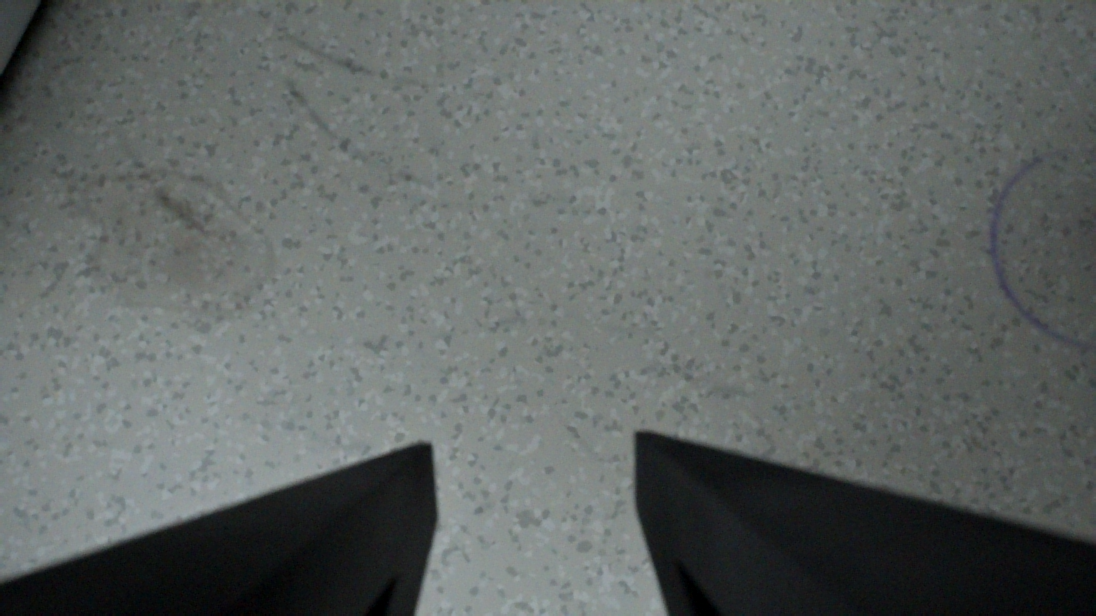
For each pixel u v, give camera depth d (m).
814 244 0.284
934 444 0.274
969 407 0.276
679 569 0.083
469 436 0.273
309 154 0.288
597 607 0.265
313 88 0.292
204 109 0.290
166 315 0.279
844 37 0.296
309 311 0.279
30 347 0.277
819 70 0.294
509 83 0.293
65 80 0.292
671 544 0.085
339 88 0.292
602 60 0.294
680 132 0.290
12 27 0.277
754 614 0.061
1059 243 0.285
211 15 0.296
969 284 0.282
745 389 0.276
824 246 0.284
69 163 0.287
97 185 0.286
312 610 0.062
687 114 0.291
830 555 0.053
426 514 0.097
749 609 0.062
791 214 0.286
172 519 0.268
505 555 0.267
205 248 0.283
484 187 0.287
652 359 0.278
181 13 0.296
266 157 0.288
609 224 0.285
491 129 0.290
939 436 0.274
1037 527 0.055
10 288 0.280
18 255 0.282
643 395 0.276
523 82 0.293
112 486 0.270
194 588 0.052
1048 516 0.270
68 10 0.296
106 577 0.054
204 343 0.277
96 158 0.287
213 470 0.271
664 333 0.279
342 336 0.278
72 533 0.268
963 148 0.290
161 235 0.283
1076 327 0.280
